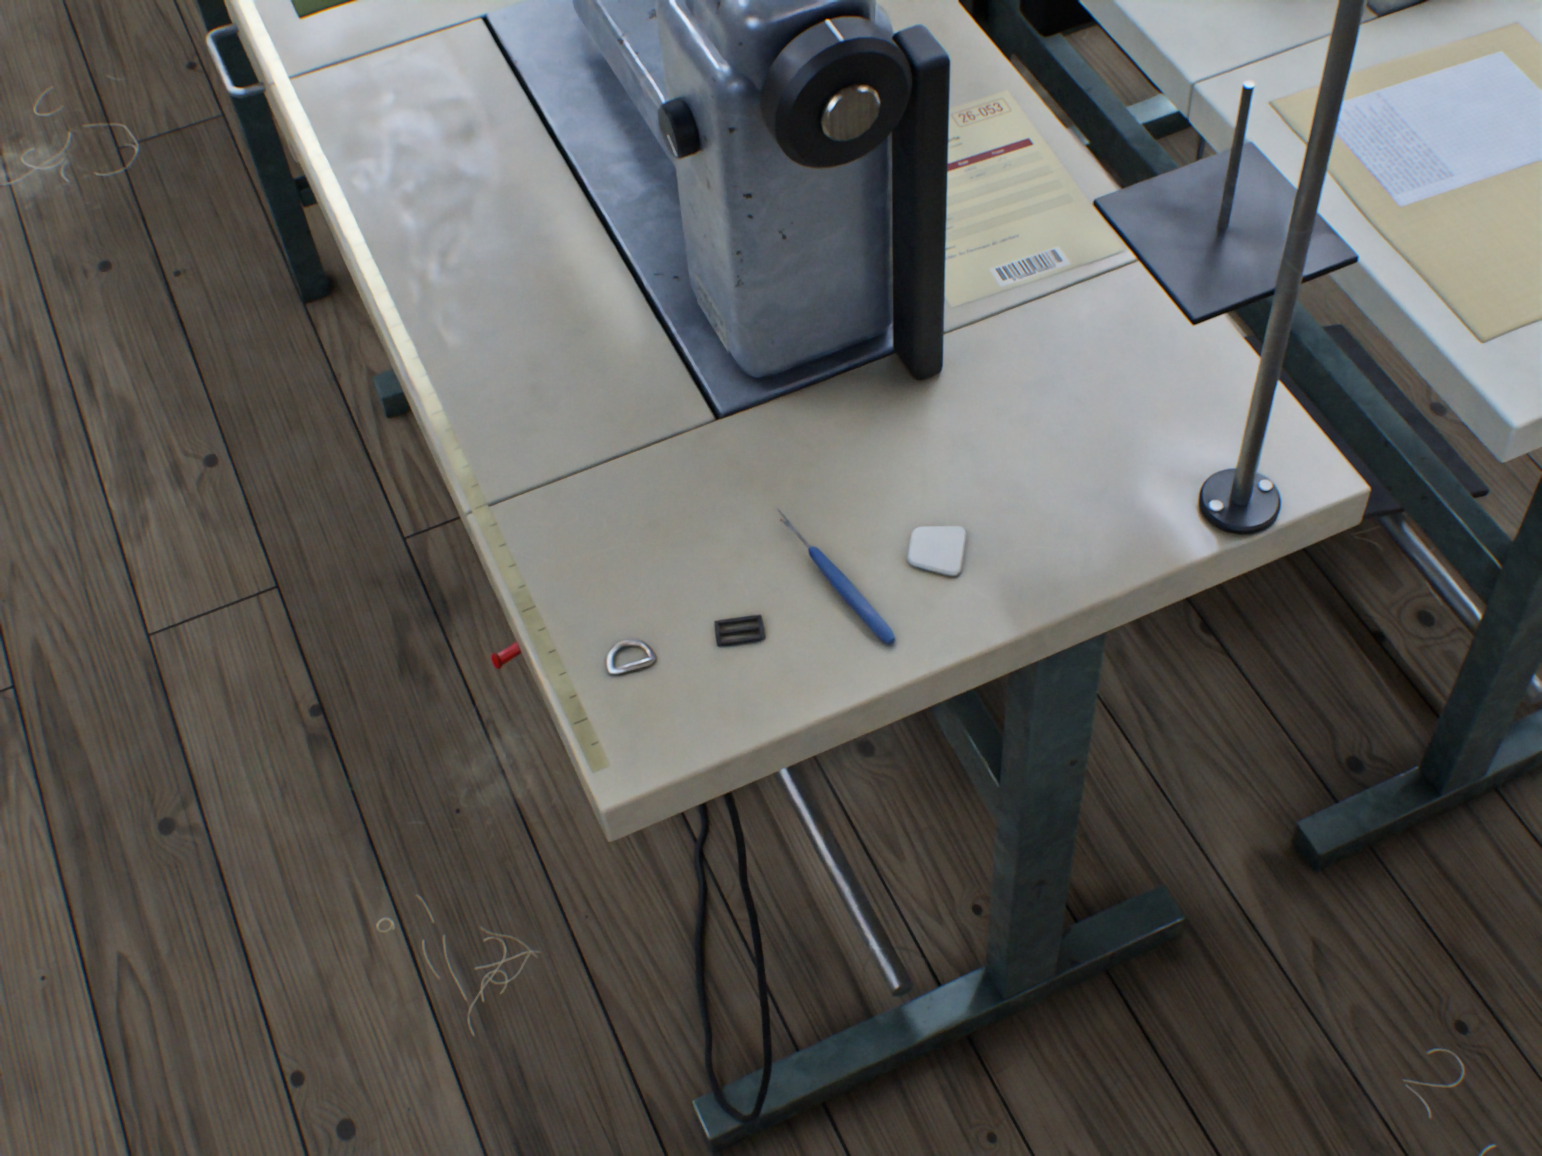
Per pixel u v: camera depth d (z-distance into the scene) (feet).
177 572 7.518
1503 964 6.248
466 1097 6.158
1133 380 4.535
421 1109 6.141
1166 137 8.748
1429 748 6.432
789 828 6.689
